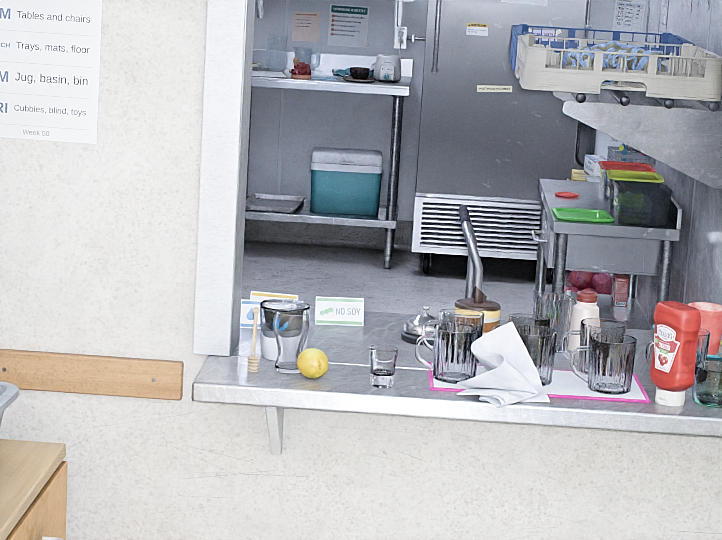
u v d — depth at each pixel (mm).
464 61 8485
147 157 3117
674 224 5281
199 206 3115
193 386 2983
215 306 3146
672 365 2984
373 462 3199
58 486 3061
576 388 3069
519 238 8808
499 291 8518
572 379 3129
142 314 3170
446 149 8567
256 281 8421
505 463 3187
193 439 3208
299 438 3198
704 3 5314
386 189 9388
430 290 8448
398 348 3300
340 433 3192
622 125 4592
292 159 9383
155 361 3170
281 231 9454
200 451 3212
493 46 8465
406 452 3193
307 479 3211
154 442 3213
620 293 5989
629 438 3167
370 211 8957
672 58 4933
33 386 3189
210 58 3066
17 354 3179
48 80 3100
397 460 3196
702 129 4584
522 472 3189
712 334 3337
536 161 8556
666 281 5279
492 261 9268
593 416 2957
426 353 3274
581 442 3173
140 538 3248
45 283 3169
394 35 9236
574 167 9315
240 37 3056
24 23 3084
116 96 3100
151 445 3214
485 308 3331
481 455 3187
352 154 8909
